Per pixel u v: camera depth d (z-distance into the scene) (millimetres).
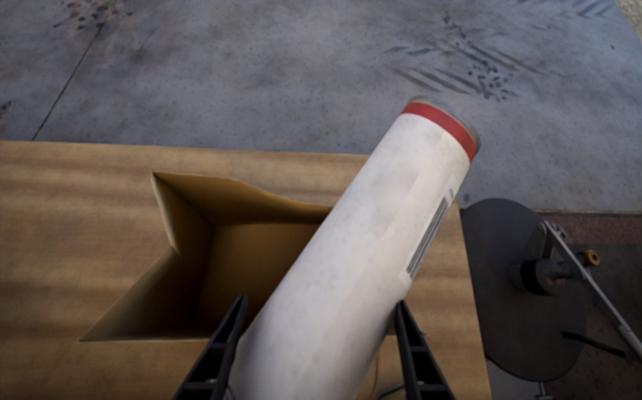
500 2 2331
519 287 737
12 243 486
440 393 120
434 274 544
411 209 170
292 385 127
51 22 1689
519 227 837
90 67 1577
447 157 190
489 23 2185
